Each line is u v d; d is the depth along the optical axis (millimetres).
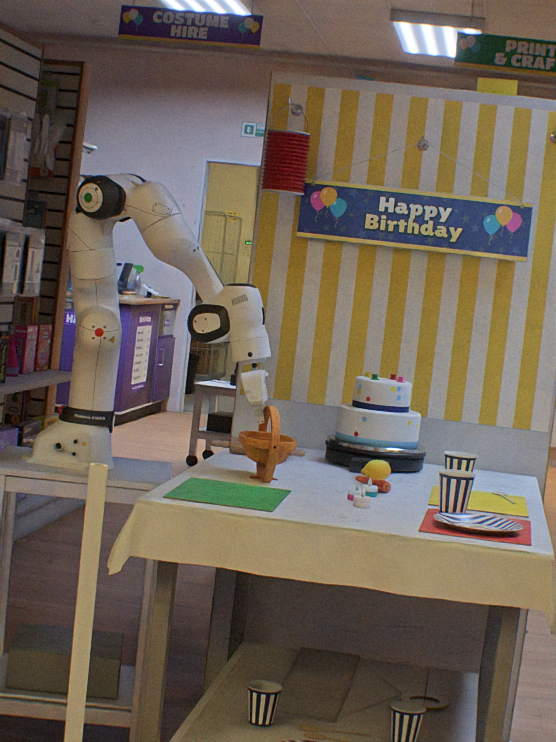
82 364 3481
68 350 10252
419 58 10989
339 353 3955
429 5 8817
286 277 3967
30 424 6473
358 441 3646
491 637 3818
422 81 11276
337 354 3956
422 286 3913
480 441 3909
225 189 15142
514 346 3883
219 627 4040
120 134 11658
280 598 4011
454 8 8813
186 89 11561
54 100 8251
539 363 3875
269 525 2788
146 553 2814
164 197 3386
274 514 2828
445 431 3922
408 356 3927
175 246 3373
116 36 11550
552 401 3875
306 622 4003
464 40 8213
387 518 2925
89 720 3411
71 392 3521
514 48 8172
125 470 3538
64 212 8352
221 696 3379
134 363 10465
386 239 3890
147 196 3378
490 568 2726
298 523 2780
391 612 3966
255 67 11469
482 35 8196
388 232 3888
